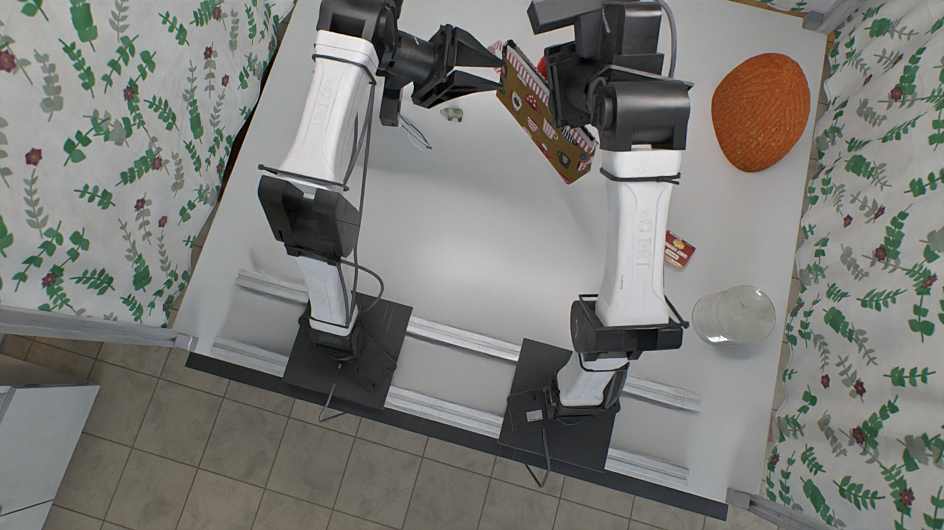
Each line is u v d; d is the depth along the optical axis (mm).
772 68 947
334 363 972
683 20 1159
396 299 1033
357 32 603
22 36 597
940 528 615
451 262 1048
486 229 1062
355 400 959
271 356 980
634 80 521
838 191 989
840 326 875
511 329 1022
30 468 1463
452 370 1006
